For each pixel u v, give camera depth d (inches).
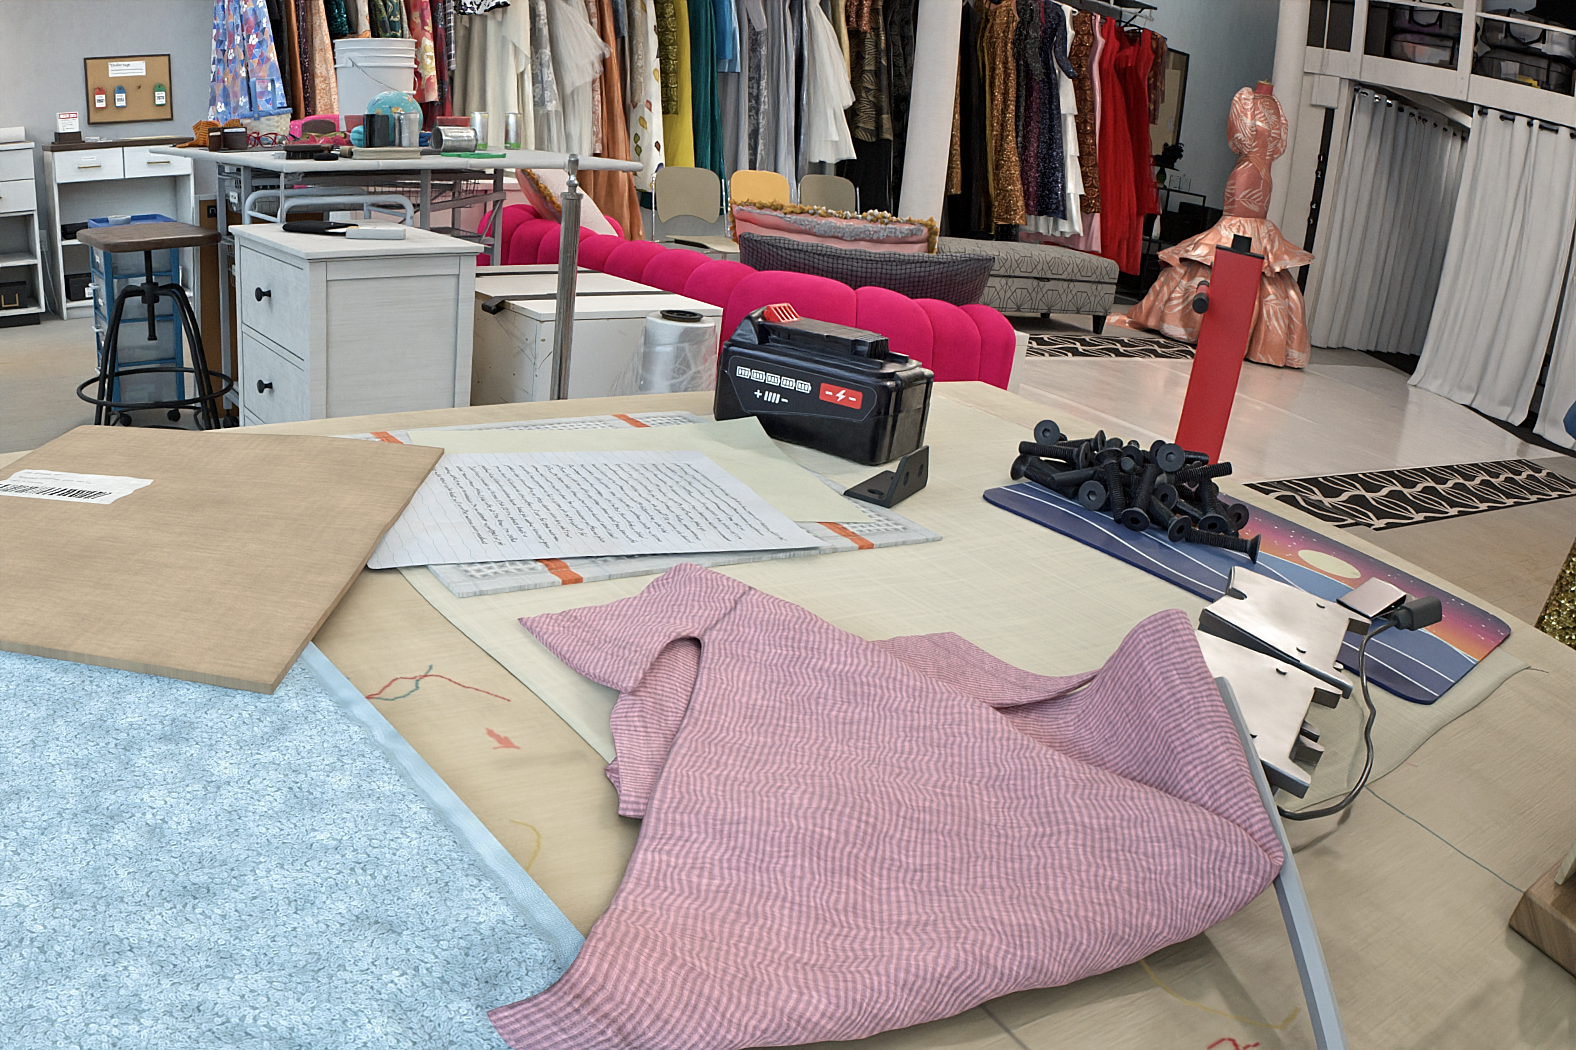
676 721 13.30
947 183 256.98
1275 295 211.10
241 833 11.86
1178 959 9.18
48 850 11.71
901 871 10.26
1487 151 178.31
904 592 16.89
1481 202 185.16
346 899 10.83
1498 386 192.37
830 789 11.26
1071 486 20.55
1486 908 8.87
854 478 21.96
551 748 13.35
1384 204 234.36
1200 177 299.06
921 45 192.52
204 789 12.61
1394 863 9.85
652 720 13.31
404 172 131.04
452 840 11.57
